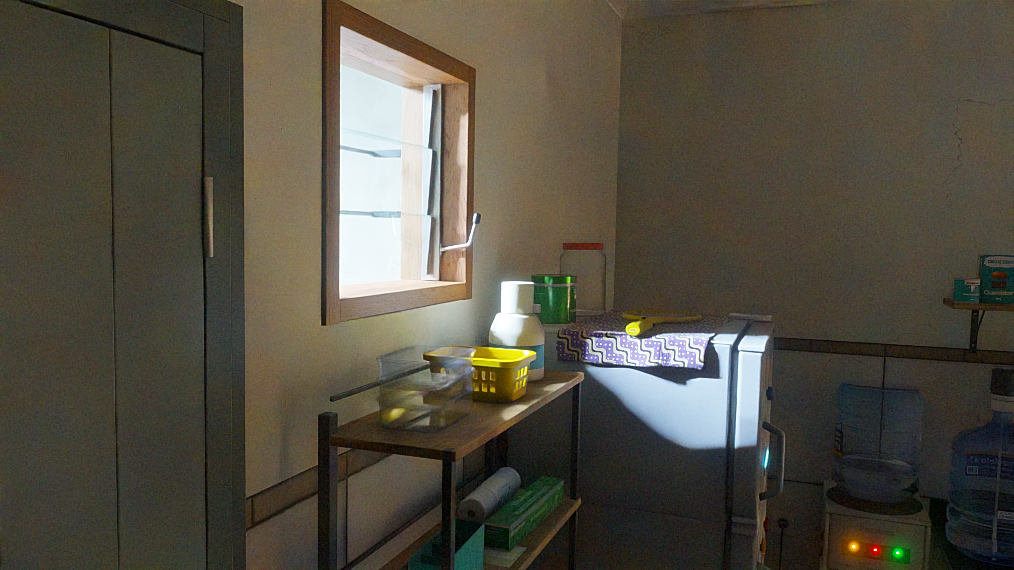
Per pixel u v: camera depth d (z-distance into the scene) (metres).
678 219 3.108
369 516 1.445
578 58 2.587
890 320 2.864
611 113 3.046
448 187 1.787
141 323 0.916
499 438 2.057
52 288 0.805
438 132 1.774
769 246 2.995
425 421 1.277
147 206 0.916
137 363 0.913
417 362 1.597
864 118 2.853
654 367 1.783
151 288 0.927
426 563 1.244
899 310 2.852
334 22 1.255
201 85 0.989
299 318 1.216
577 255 2.681
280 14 1.141
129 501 0.911
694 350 1.739
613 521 1.839
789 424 3.010
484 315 1.922
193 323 0.994
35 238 0.785
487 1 1.853
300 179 1.203
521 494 1.631
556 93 2.382
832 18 2.869
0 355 0.756
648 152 3.133
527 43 2.123
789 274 2.976
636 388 1.801
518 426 1.908
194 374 0.999
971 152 2.741
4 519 0.767
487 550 1.465
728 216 3.041
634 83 3.136
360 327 1.385
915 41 2.780
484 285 1.914
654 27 3.095
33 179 0.780
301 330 1.222
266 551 1.166
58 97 0.802
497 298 1.999
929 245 2.805
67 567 0.837
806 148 2.928
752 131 2.991
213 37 1.004
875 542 2.576
